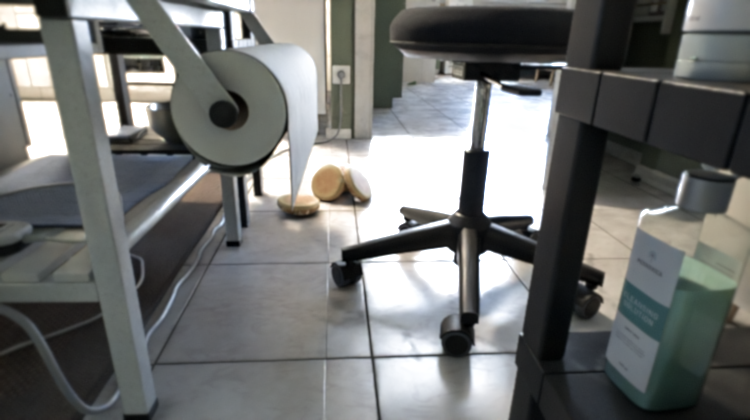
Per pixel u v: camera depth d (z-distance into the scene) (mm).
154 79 3177
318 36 2153
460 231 889
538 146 2212
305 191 1498
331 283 946
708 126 224
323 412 622
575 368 411
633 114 280
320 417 614
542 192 1544
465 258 808
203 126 499
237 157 513
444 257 1070
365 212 1332
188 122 497
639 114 275
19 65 3101
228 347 746
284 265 1015
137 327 564
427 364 718
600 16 318
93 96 465
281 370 698
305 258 1049
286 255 1062
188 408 624
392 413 623
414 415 621
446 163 1873
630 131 283
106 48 1028
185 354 728
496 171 1777
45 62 3106
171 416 610
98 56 3118
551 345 413
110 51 1030
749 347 446
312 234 1177
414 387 671
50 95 3243
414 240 897
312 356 730
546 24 641
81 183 482
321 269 1002
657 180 1623
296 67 672
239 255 1056
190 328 792
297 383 673
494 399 652
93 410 576
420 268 1017
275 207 1354
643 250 348
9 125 940
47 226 637
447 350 730
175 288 898
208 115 480
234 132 503
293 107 555
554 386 389
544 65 810
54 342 736
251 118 499
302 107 665
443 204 1411
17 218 655
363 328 803
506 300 900
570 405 369
